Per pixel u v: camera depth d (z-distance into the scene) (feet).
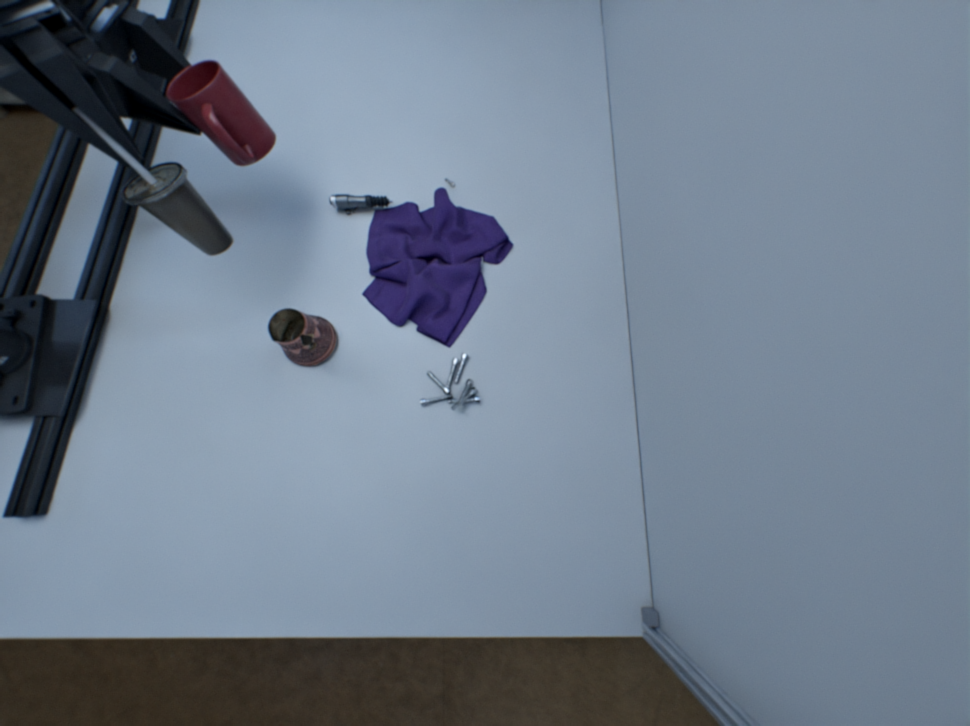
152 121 1.563
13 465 1.798
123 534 1.737
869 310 0.780
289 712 3.980
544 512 1.821
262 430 1.877
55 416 1.759
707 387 1.342
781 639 0.992
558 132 2.415
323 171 2.282
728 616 1.206
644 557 1.783
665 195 1.685
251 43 2.524
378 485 1.828
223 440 1.859
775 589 1.015
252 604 1.681
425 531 1.782
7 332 1.733
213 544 1.738
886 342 0.746
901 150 0.725
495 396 1.960
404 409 1.927
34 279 2.013
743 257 1.166
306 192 2.240
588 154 2.378
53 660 4.031
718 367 1.281
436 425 1.911
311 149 2.320
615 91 2.381
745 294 1.154
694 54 1.467
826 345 0.877
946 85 0.656
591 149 2.389
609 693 4.117
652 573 1.745
